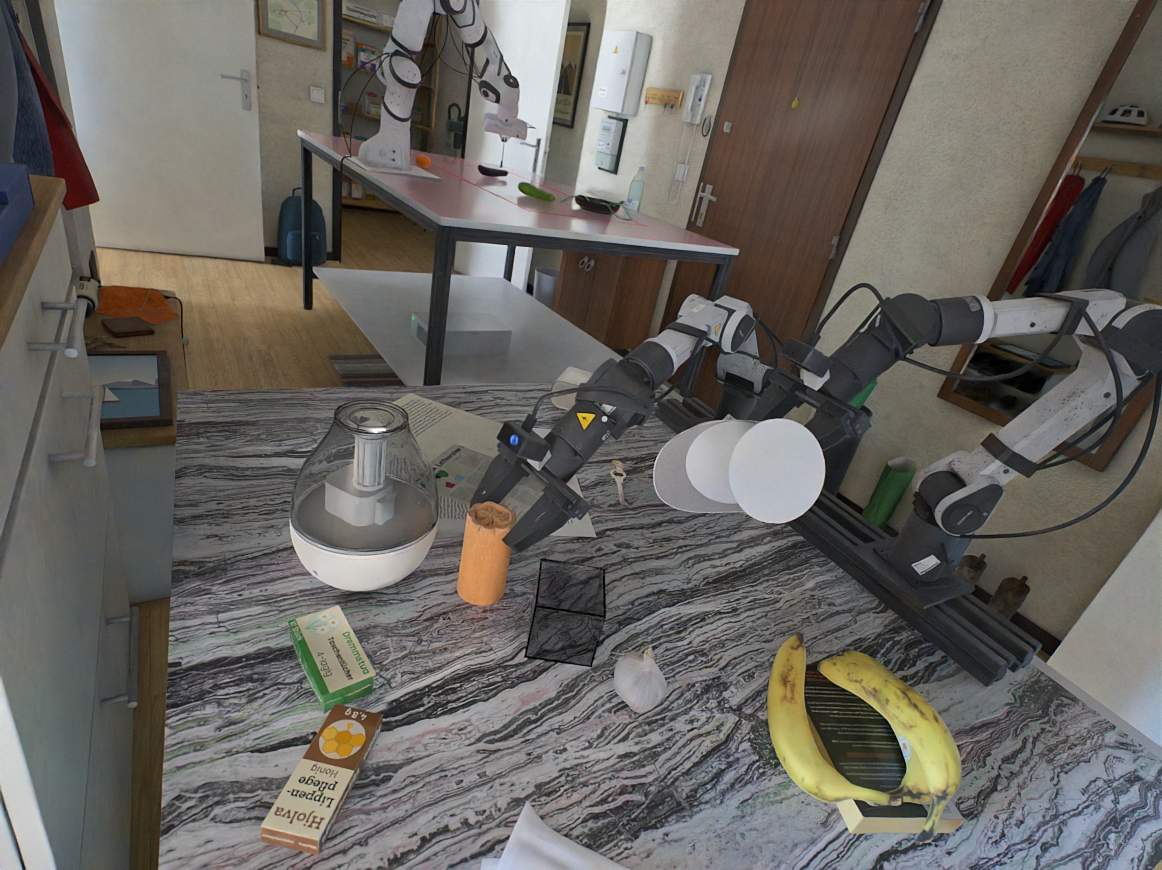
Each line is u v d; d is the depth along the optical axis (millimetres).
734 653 743
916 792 576
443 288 1911
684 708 655
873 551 931
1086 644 1747
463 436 1078
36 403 645
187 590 660
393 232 5706
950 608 851
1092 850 609
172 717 536
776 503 636
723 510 730
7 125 1015
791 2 2642
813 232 2641
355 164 2395
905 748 619
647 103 3483
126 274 3375
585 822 527
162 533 1440
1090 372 769
